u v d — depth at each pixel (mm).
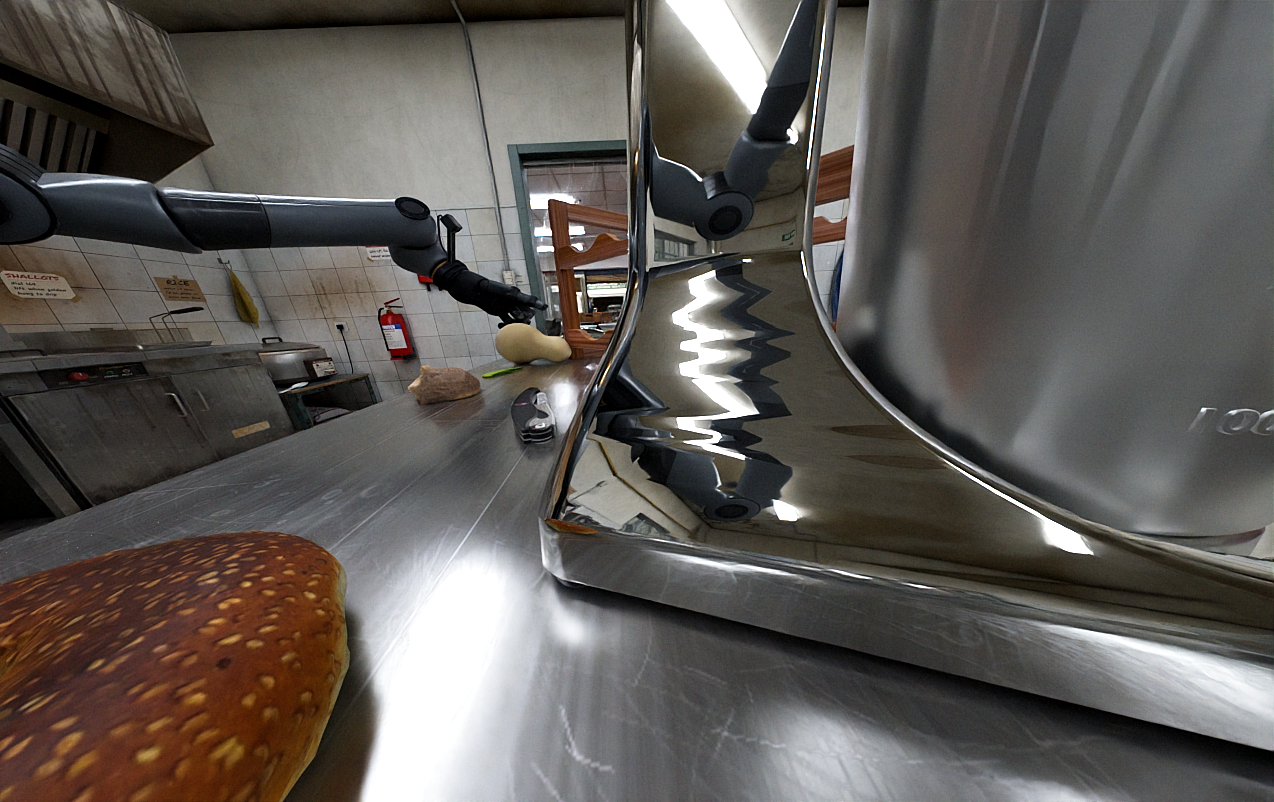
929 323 64
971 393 62
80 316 1552
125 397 1274
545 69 1946
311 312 2390
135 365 1310
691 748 53
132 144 1466
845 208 2244
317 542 109
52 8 1067
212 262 2076
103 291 1627
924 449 61
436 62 1922
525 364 523
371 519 121
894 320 70
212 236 359
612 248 408
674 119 69
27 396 1065
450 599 84
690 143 70
